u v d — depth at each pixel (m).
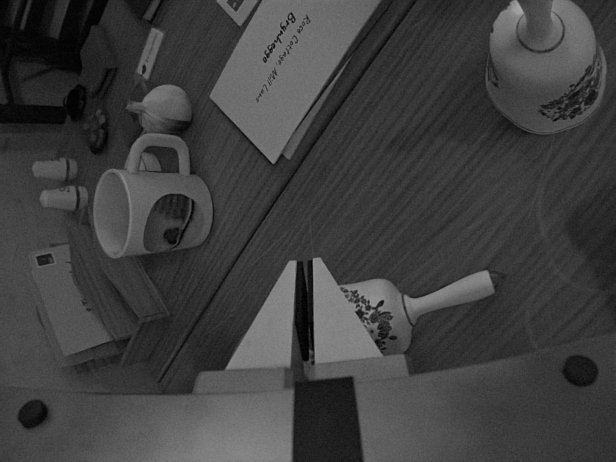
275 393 0.060
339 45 0.278
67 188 0.537
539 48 0.146
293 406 0.056
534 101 0.174
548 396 0.050
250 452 0.050
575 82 0.151
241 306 0.363
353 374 0.077
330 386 0.059
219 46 0.364
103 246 0.335
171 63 0.413
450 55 0.237
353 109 0.282
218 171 0.371
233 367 0.088
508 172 0.222
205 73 0.378
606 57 0.180
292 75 0.305
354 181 0.286
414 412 0.053
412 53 0.252
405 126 0.260
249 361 0.089
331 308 0.105
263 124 0.325
